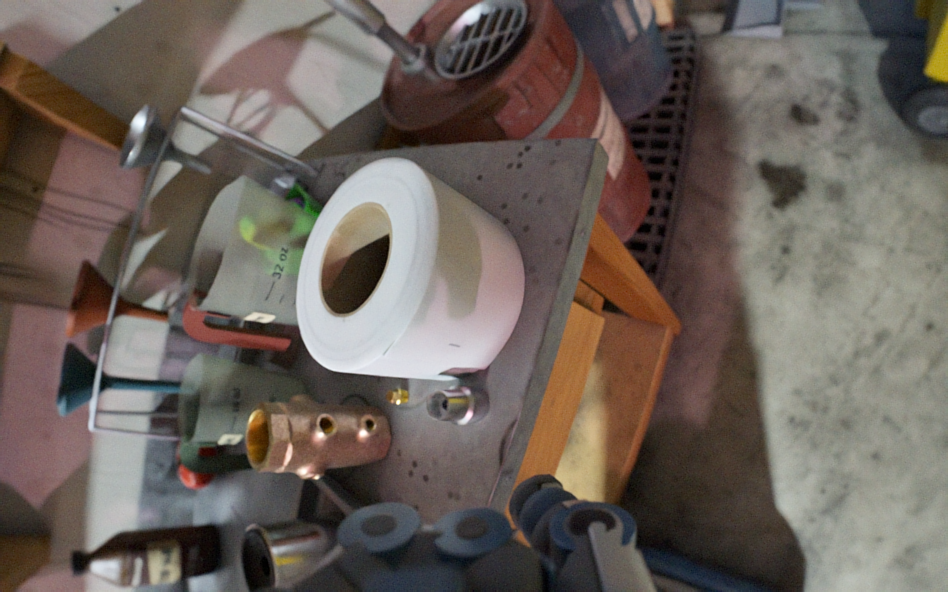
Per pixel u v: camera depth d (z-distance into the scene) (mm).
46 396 405
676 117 1001
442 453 302
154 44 441
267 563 277
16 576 302
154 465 544
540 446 354
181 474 506
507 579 74
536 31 477
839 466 684
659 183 991
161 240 522
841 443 695
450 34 596
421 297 210
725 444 863
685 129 996
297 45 620
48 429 408
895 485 591
